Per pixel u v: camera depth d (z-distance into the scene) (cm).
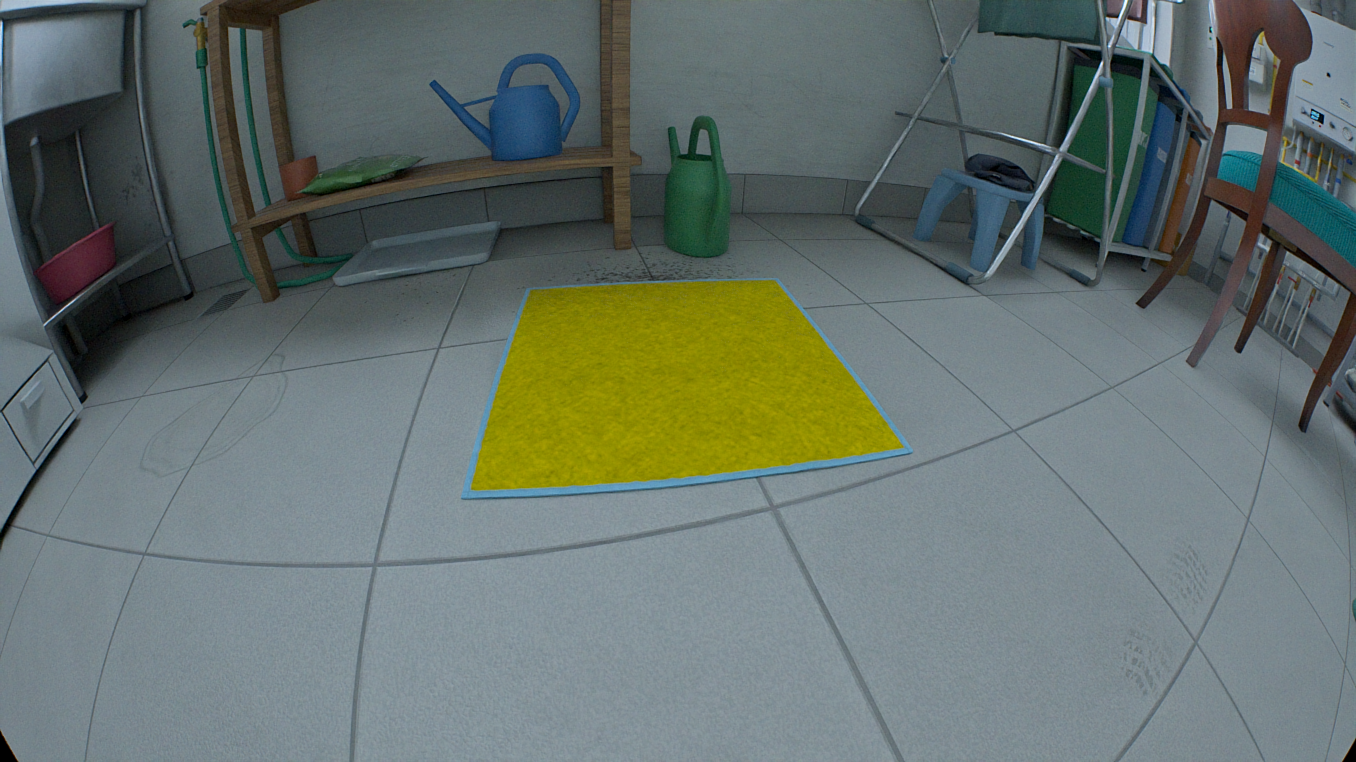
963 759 14.6
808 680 20.2
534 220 90.7
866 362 48.2
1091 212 101.9
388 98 67.0
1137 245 108.8
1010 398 42.7
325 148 67.4
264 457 30.7
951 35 85.3
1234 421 36.1
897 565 26.4
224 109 39.5
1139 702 12.9
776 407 40.6
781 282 66.8
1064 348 53.7
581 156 69.3
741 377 44.7
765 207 103.2
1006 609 22.2
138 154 43.8
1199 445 32.9
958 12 81.3
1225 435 33.7
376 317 55.0
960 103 98.0
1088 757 11.6
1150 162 88.0
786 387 43.4
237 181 47.2
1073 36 52.9
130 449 26.3
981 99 98.2
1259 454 28.6
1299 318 65.5
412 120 71.4
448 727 16.5
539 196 88.1
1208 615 15.3
